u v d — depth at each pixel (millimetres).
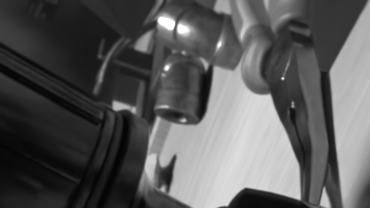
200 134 495
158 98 495
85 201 141
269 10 305
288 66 283
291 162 292
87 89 655
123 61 713
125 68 715
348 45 266
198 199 444
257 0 364
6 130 133
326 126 257
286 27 295
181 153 547
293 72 277
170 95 489
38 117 140
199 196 444
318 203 229
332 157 251
